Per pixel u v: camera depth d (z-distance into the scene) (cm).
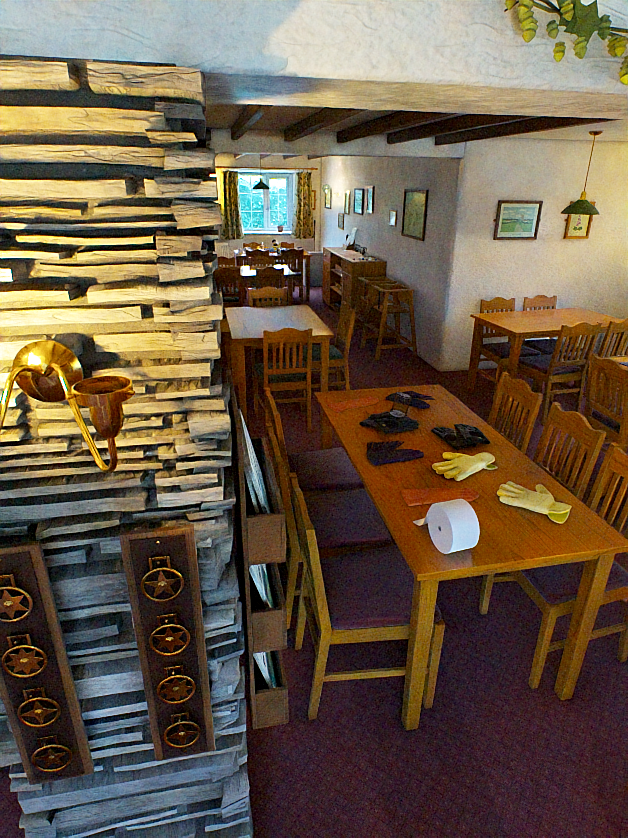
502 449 237.3
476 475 215.8
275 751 186.5
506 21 80.1
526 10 74.5
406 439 245.4
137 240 73.7
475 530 164.9
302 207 1029.2
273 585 132.1
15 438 80.7
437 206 540.3
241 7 72.9
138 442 86.3
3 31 68.7
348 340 458.5
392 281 632.3
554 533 180.5
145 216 75.8
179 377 83.2
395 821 166.5
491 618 244.9
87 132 70.4
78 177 72.2
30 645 90.7
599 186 521.8
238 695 114.0
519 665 221.2
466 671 218.1
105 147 70.5
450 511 165.2
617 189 527.1
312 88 87.9
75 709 100.0
